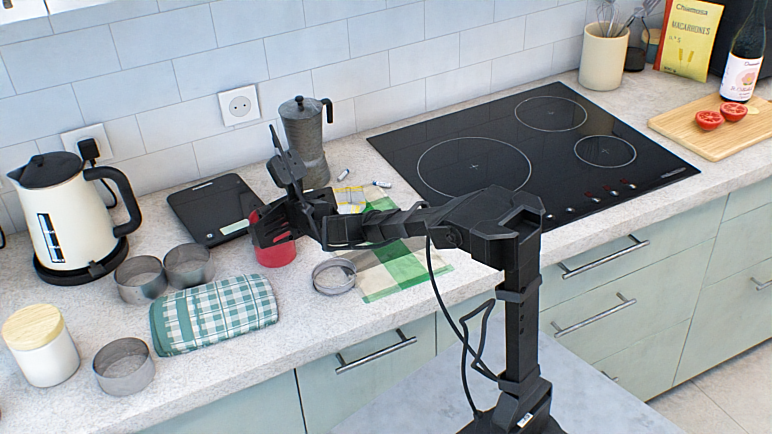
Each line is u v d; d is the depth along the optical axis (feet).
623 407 3.697
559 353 3.995
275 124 5.630
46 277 4.639
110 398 3.929
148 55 4.886
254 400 4.404
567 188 5.274
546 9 6.273
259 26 5.142
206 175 5.586
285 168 3.539
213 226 4.968
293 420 4.677
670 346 6.615
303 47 5.389
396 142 5.855
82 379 4.041
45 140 4.869
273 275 4.669
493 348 4.040
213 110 5.323
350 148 5.845
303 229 3.539
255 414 4.476
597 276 5.433
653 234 5.483
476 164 5.563
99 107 4.920
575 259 5.183
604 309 5.733
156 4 4.733
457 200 2.850
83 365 4.122
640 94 6.379
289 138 5.179
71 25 4.560
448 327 4.915
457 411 3.713
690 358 6.948
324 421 4.833
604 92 6.431
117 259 4.759
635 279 5.709
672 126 5.837
